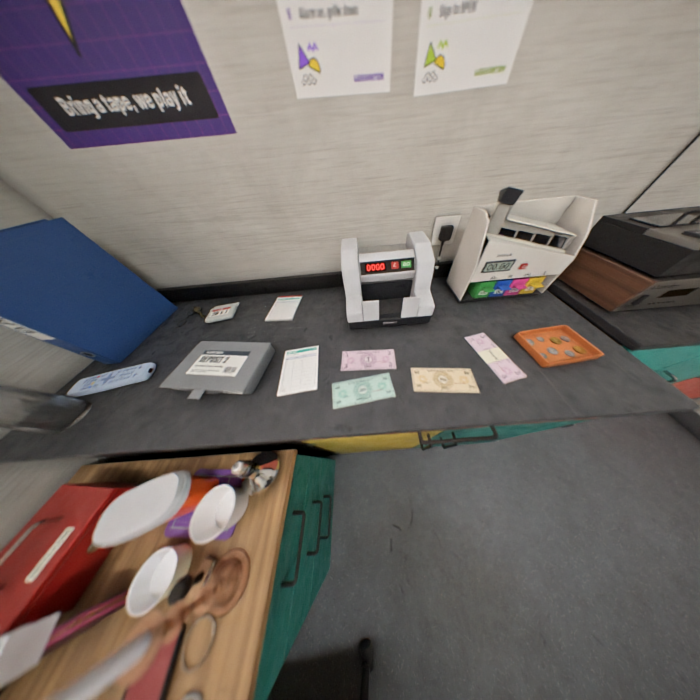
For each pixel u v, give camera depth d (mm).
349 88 346
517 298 574
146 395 434
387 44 312
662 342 427
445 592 724
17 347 420
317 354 478
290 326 565
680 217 416
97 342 473
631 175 483
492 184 481
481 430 547
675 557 739
